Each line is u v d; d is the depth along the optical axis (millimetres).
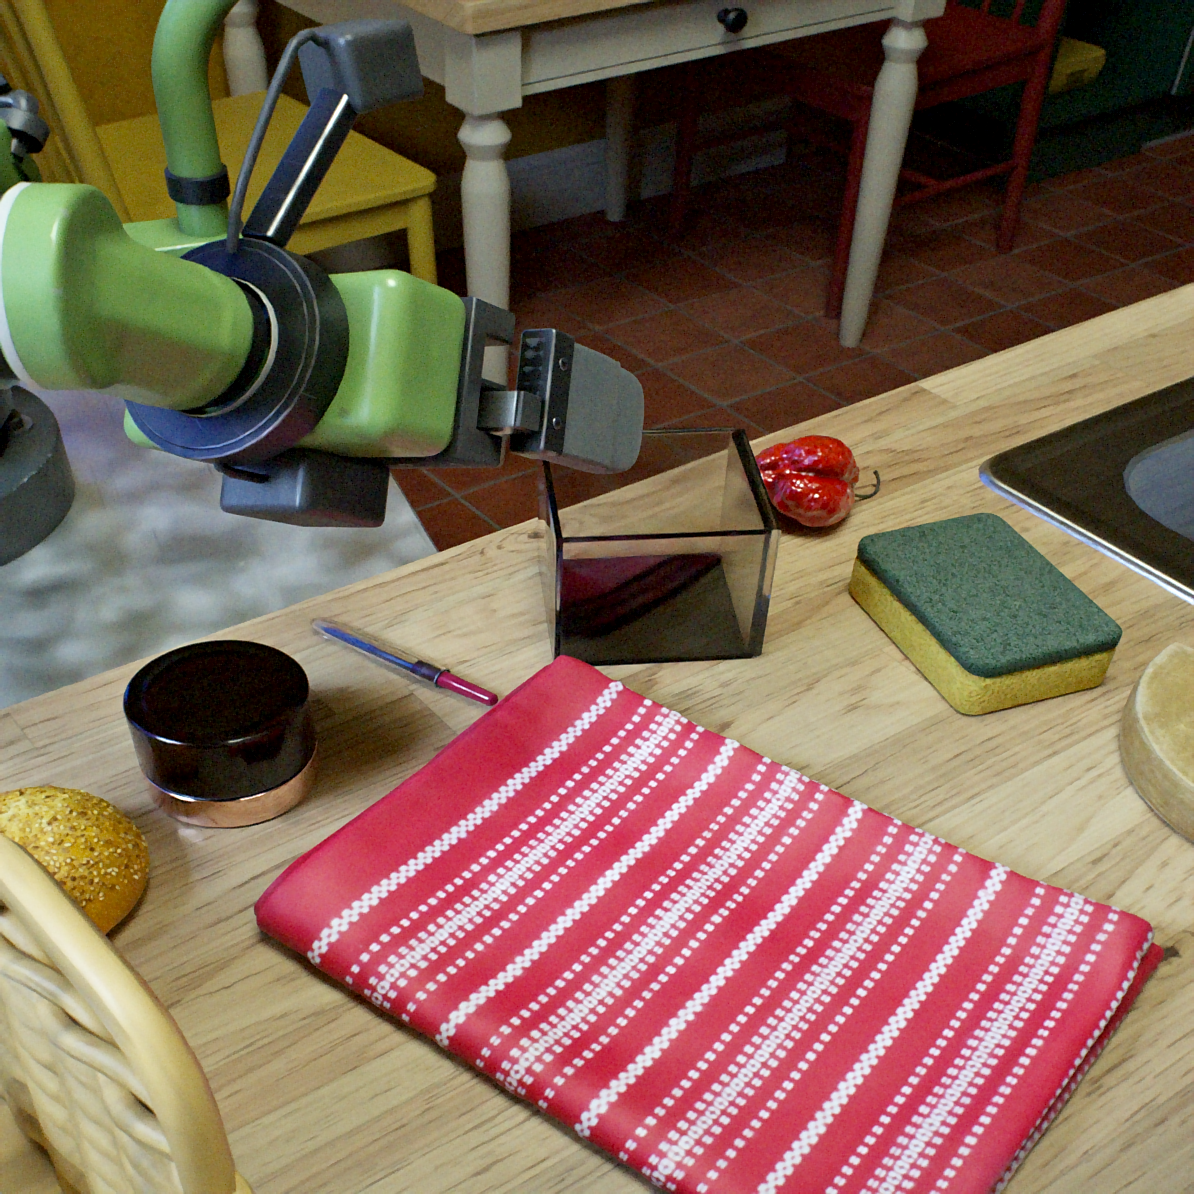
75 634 763
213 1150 295
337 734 576
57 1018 335
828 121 3173
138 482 868
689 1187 424
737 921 499
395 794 522
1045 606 599
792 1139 435
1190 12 2984
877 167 2298
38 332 340
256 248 410
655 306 2647
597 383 464
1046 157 3060
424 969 473
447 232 2775
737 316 2625
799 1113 443
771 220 2930
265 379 403
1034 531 690
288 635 621
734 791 539
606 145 2801
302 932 484
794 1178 425
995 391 786
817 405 2402
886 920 498
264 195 419
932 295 2703
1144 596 654
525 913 497
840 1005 473
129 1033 288
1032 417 767
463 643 619
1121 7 3095
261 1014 477
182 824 539
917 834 518
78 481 867
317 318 397
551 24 1811
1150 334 837
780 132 3090
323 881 492
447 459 434
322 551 821
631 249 2820
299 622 627
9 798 503
